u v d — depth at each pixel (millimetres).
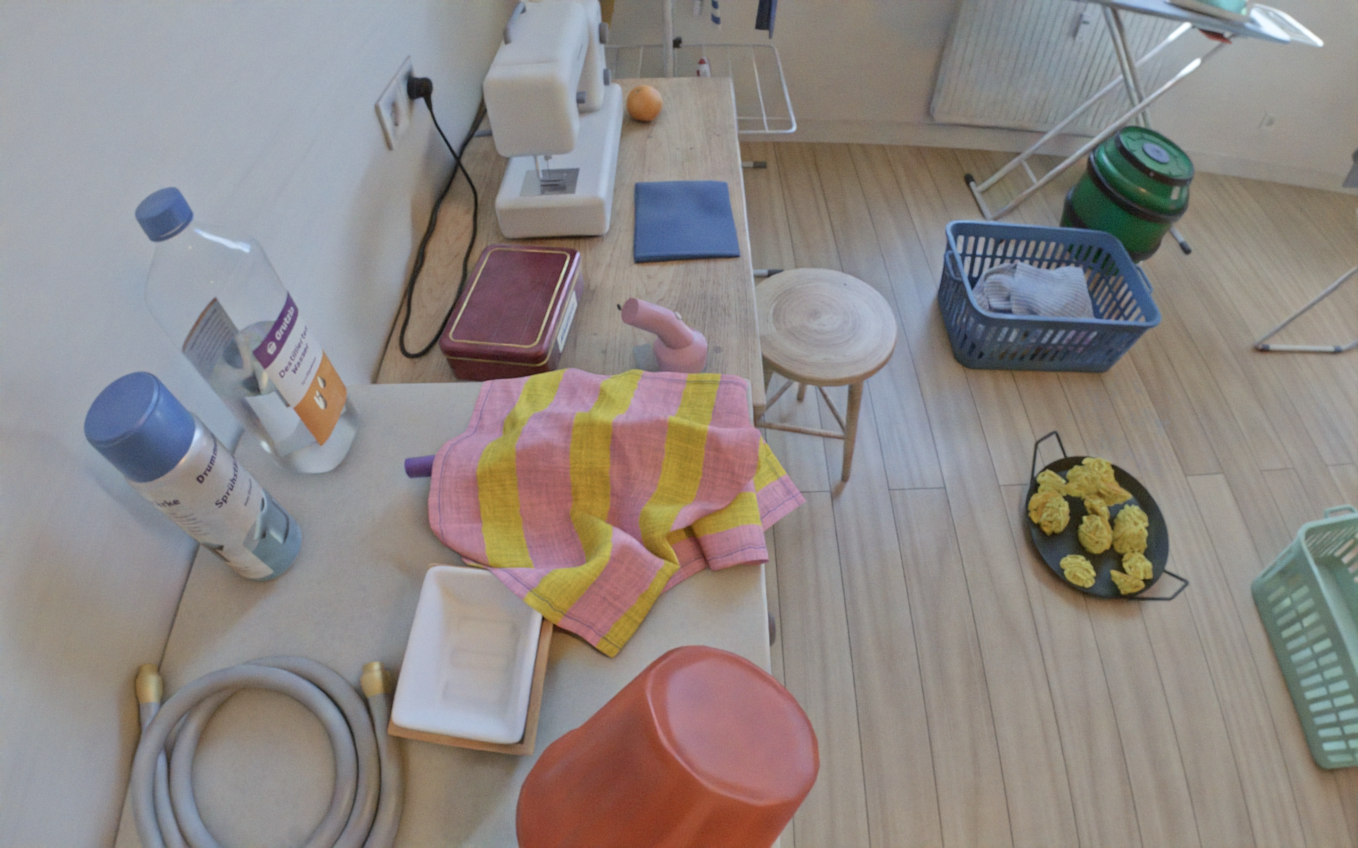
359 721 412
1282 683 1245
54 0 331
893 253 2133
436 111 1111
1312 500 1536
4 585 318
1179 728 1216
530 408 573
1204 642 1328
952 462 1654
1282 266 2149
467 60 1258
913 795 1187
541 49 863
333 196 776
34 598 342
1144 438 1683
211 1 502
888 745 1250
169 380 496
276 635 462
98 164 400
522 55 853
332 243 780
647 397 595
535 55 851
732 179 1136
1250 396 1765
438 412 590
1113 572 1402
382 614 476
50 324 367
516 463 508
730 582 493
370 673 427
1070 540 1508
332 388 526
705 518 508
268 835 373
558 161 1038
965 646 1368
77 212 385
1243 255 2179
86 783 357
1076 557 1448
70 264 382
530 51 860
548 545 506
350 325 835
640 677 315
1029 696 1292
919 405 1763
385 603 481
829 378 1235
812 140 2532
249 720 421
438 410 591
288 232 679
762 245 2155
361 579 492
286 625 467
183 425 374
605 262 1009
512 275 895
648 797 273
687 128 1241
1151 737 1212
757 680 344
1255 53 2061
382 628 469
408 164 1005
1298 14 1897
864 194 2327
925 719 1278
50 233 361
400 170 976
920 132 2485
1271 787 1107
